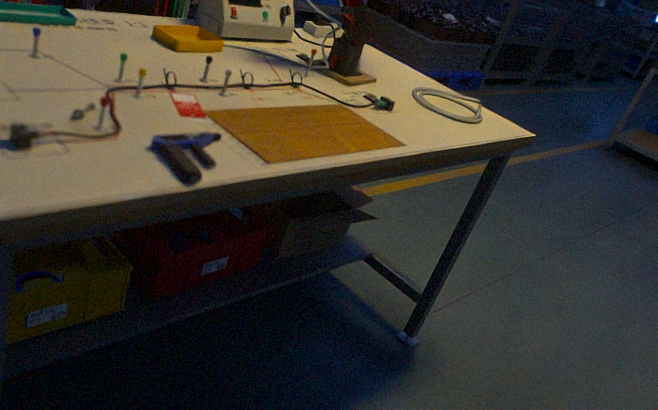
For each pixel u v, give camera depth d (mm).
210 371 1758
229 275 1811
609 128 6136
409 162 1339
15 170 817
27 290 1303
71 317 1441
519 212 3505
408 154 1321
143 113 1092
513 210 3503
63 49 1236
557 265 3058
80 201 801
